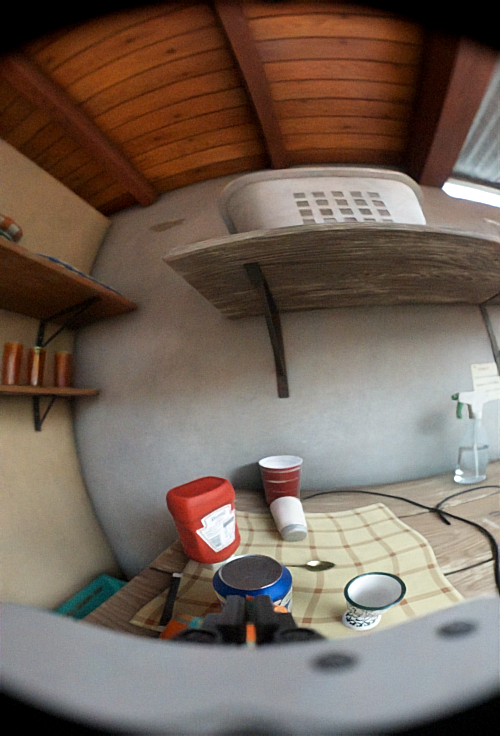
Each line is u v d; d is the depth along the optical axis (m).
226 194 0.323
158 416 0.608
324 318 0.541
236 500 0.447
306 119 0.341
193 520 0.189
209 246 0.271
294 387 0.537
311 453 0.506
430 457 0.434
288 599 0.093
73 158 0.371
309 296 0.463
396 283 0.381
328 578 0.160
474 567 0.091
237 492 0.495
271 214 0.296
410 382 0.474
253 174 0.273
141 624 0.072
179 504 0.192
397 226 0.215
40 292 0.412
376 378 0.496
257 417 0.547
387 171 0.225
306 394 0.528
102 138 0.304
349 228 0.230
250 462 0.535
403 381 0.479
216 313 0.608
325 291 0.437
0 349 0.433
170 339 0.630
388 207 0.256
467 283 0.332
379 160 0.530
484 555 0.102
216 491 0.221
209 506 0.205
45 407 0.587
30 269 0.307
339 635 0.060
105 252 0.793
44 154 0.271
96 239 0.782
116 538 0.601
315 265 0.333
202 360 0.598
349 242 0.261
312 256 0.305
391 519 0.276
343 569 0.174
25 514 0.363
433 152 0.289
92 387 0.684
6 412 0.436
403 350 0.487
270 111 0.277
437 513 0.248
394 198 0.249
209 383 0.585
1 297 0.363
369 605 0.082
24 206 0.357
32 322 0.548
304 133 0.429
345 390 0.509
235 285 0.400
